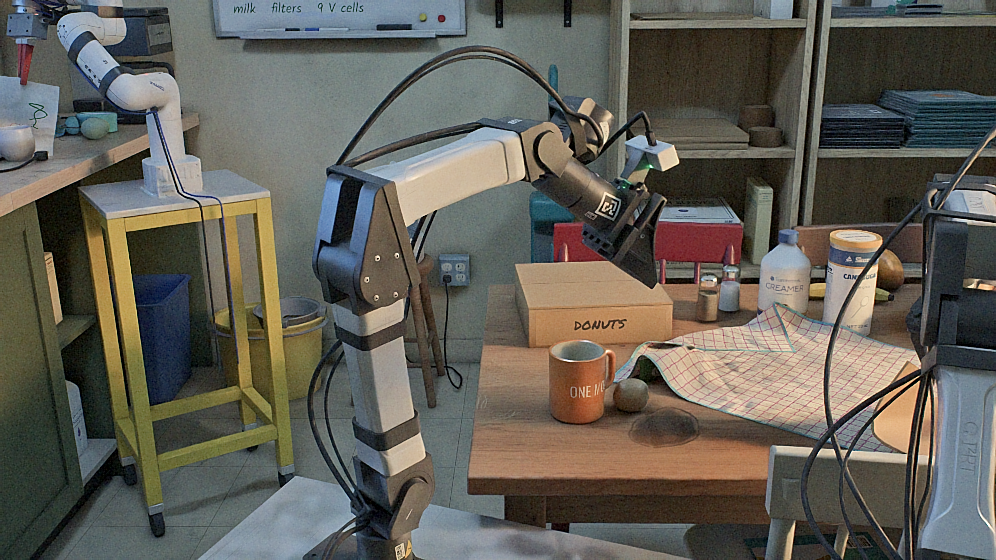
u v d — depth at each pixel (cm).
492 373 144.8
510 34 302.5
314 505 122.4
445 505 247.3
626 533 234.2
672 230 195.7
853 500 102.3
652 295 157.1
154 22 282.1
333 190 94.8
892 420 120.5
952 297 91.0
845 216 316.0
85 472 242.1
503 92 308.3
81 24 212.6
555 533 115.8
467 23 301.7
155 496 231.3
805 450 102.3
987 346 90.3
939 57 299.3
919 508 92.4
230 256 257.1
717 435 124.8
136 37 277.2
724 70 302.0
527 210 320.4
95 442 257.7
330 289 96.1
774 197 295.9
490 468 117.0
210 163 317.7
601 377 127.2
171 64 307.7
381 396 98.5
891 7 284.4
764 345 153.9
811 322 160.1
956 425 87.7
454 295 330.5
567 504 122.6
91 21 215.9
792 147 275.8
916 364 146.3
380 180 91.1
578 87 307.3
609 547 112.9
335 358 338.1
